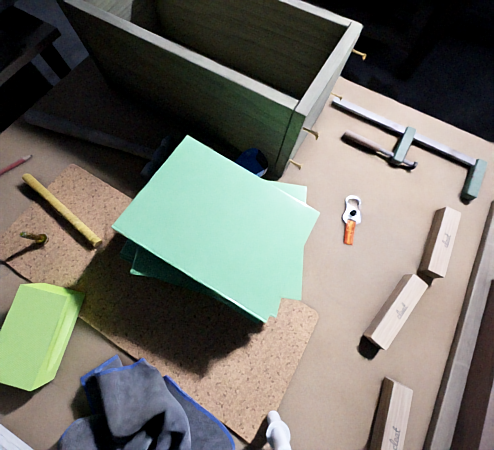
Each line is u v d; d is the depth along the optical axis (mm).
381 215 407
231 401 316
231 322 346
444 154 442
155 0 451
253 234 293
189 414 305
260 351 335
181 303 354
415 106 1494
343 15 1474
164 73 349
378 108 480
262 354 334
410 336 348
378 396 323
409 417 316
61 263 370
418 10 1498
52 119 432
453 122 1458
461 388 317
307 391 324
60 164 431
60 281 362
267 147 369
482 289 358
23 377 292
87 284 361
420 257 385
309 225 306
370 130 463
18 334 306
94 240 367
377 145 434
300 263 298
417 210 411
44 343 302
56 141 446
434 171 436
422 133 462
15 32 620
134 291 358
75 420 311
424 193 421
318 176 429
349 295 365
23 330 307
